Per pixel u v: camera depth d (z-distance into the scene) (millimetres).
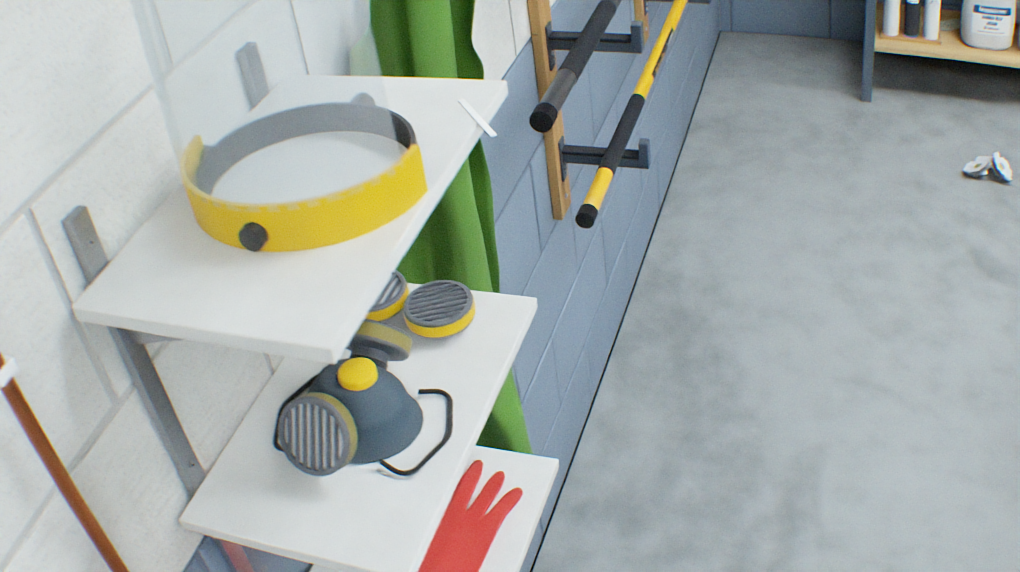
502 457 1354
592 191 1880
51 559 792
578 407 2548
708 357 2775
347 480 979
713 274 3055
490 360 1093
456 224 1356
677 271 3087
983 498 2251
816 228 3174
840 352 2721
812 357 2721
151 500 936
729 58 4162
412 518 933
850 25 4151
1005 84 3793
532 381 2145
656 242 3214
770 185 3391
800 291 2944
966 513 2226
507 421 1569
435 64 1226
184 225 859
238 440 1039
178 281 794
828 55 4106
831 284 2951
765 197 3339
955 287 2866
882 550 2190
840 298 2896
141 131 871
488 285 1435
